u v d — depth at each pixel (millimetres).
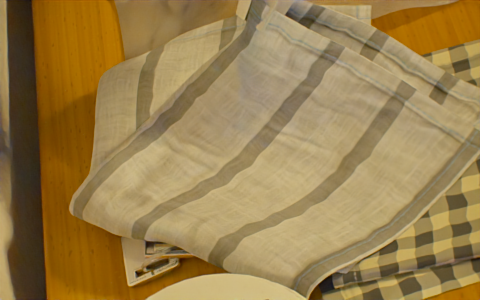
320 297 539
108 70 634
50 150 647
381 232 539
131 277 575
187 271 570
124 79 624
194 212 555
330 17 565
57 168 637
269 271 528
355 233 539
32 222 672
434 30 614
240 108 566
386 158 562
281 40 540
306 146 570
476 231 527
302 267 522
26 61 758
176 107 579
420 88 582
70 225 610
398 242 538
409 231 540
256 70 550
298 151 571
